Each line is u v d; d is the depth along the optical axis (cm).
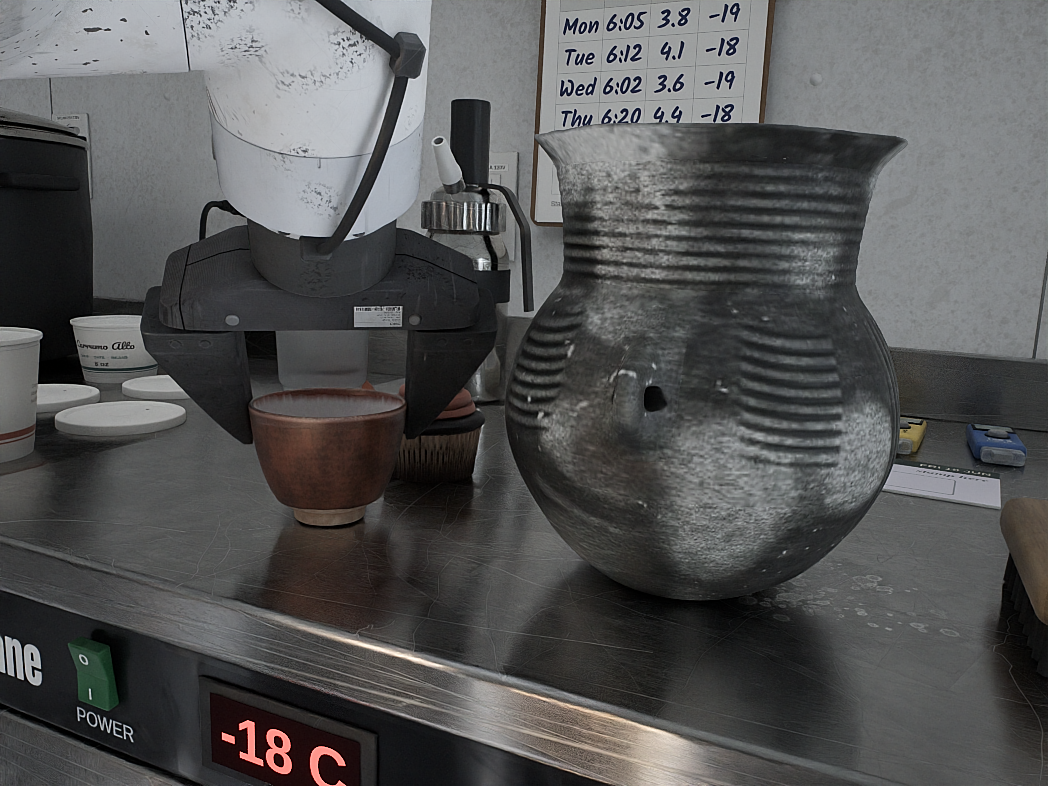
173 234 113.6
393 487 49.9
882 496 51.7
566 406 32.0
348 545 40.6
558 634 32.3
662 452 29.9
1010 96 71.1
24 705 42.1
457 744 31.0
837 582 38.3
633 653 31.1
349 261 34.5
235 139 29.9
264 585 35.7
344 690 32.1
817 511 31.0
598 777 28.0
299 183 30.3
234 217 108.7
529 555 40.1
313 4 25.7
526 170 90.6
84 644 38.3
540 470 33.8
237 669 35.3
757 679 29.5
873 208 76.8
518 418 34.6
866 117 76.0
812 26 76.8
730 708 27.6
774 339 30.2
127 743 39.1
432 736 31.4
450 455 50.6
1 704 43.9
